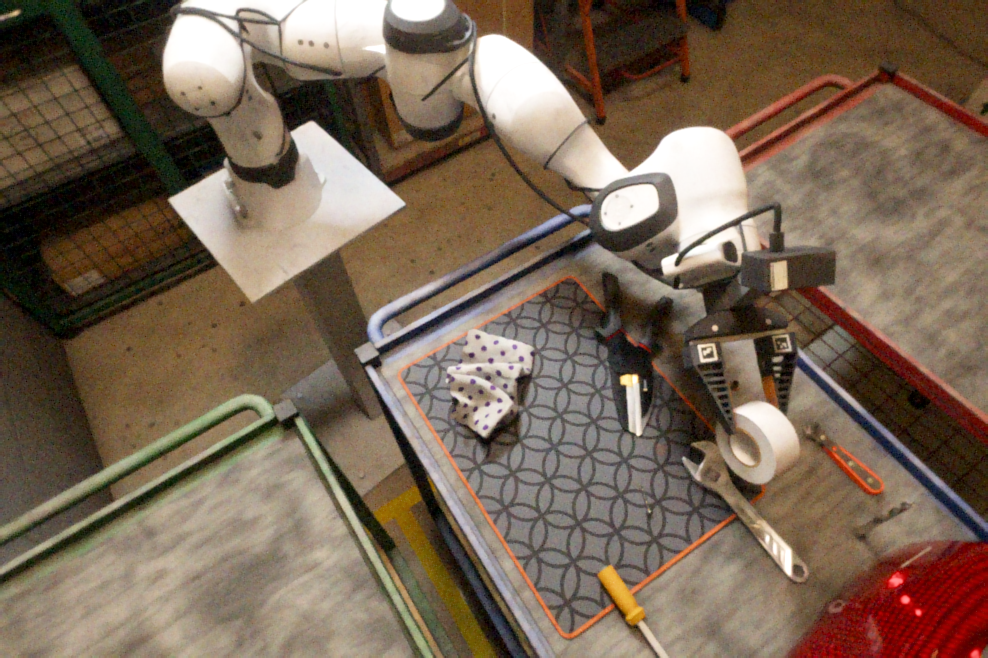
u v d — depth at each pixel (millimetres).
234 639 761
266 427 903
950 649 607
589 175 871
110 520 846
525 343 965
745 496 825
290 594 786
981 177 1116
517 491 841
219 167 2220
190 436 939
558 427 888
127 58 1838
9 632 776
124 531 838
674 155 701
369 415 1900
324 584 791
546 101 808
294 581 794
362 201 1205
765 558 785
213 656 752
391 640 753
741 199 679
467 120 2497
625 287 1019
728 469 845
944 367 918
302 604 779
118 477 910
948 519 802
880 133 1187
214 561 812
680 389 916
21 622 781
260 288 1102
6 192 1764
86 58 1556
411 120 926
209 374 2053
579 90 2754
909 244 1042
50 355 1980
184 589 794
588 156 863
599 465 856
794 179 1132
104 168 2371
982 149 1153
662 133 2584
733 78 2755
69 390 1970
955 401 873
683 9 2569
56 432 1722
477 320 996
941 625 611
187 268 2187
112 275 2144
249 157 1047
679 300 1001
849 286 1002
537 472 854
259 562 808
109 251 2075
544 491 840
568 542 802
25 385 1701
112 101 1664
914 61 2766
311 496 853
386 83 2181
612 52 2484
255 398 960
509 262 2252
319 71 914
